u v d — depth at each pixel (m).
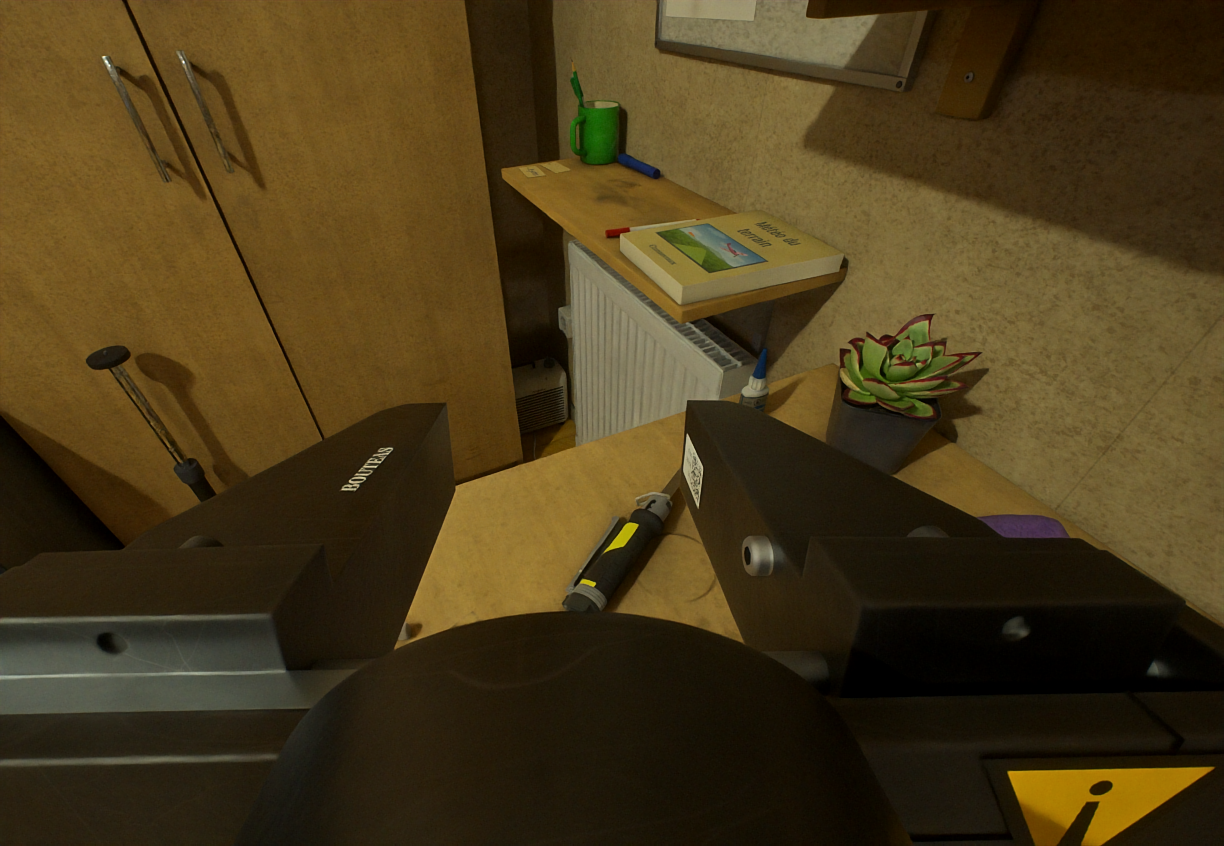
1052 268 0.477
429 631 0.446
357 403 1.304
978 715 0.050
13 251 0.877
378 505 0.087
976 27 0.453
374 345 1.234
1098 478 0.492
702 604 0.458
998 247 0.512
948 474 0.564
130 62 0.802
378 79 0.943
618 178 0.972
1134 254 0.425
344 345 1.204
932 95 0.525
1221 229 0.379
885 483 0.094
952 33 0.494
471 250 1.195
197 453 1.208
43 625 0.054
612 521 0.516
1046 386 0.509
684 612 0.453
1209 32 0.359
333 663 0.063
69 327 0.970
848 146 0.623
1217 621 0.434
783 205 0.738
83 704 0.053
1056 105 0.442
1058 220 0.463
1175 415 0.431
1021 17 0.426
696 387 0.880
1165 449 0.443
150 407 1.041
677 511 0.536
